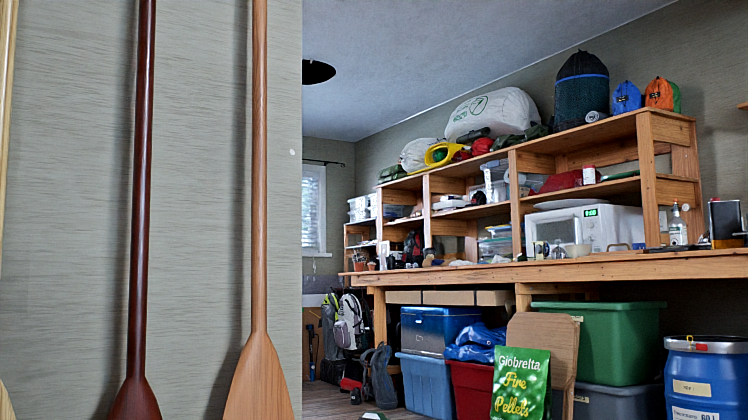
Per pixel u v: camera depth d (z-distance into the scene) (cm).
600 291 354.1
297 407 117.4
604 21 357.0
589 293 354.8
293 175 123.1
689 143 317.6
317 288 593.6
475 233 461.4
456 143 431.1
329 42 381.0
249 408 103.7
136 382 94.3
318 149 615.7
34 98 99.8
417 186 509.2
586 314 289.2
